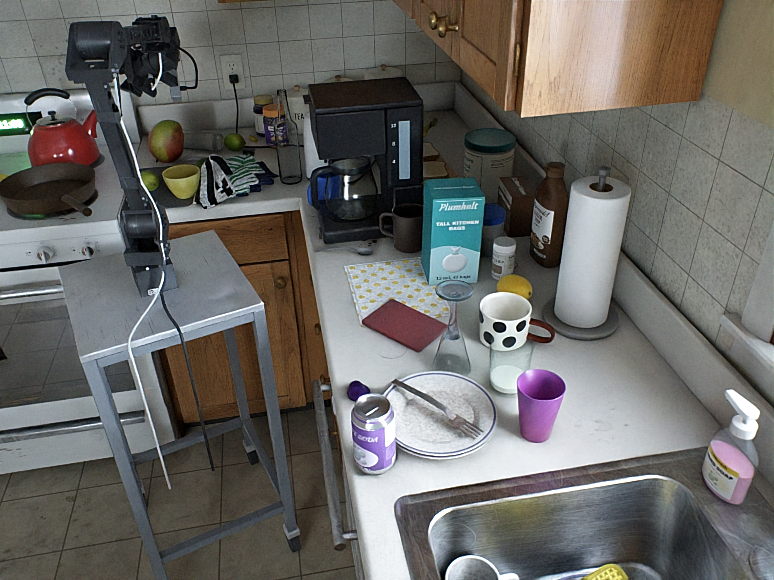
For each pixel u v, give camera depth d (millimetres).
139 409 2153
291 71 2327
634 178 1346
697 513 997
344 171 1608
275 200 1886
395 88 1576
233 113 2344
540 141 1791
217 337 2140
